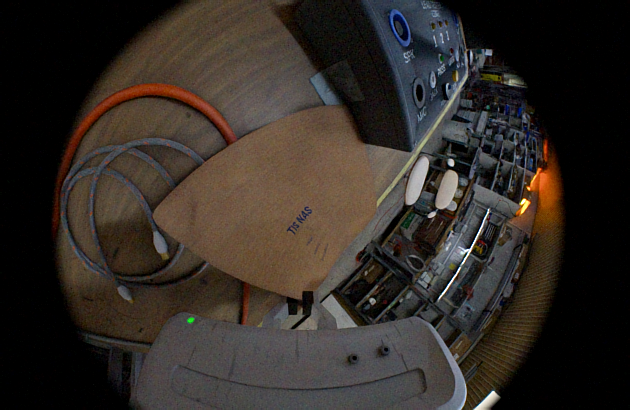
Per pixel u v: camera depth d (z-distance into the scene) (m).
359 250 2.158
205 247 0.090
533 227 0.951
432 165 2.140
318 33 0.066
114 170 0.056
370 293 2.065
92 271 0.056
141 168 0.070
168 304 0.129
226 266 0.096
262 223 0.125
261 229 0.123
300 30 0.069
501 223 1.370
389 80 0.074
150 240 0.094
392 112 0.098
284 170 0.130
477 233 1.691
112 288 0.079
